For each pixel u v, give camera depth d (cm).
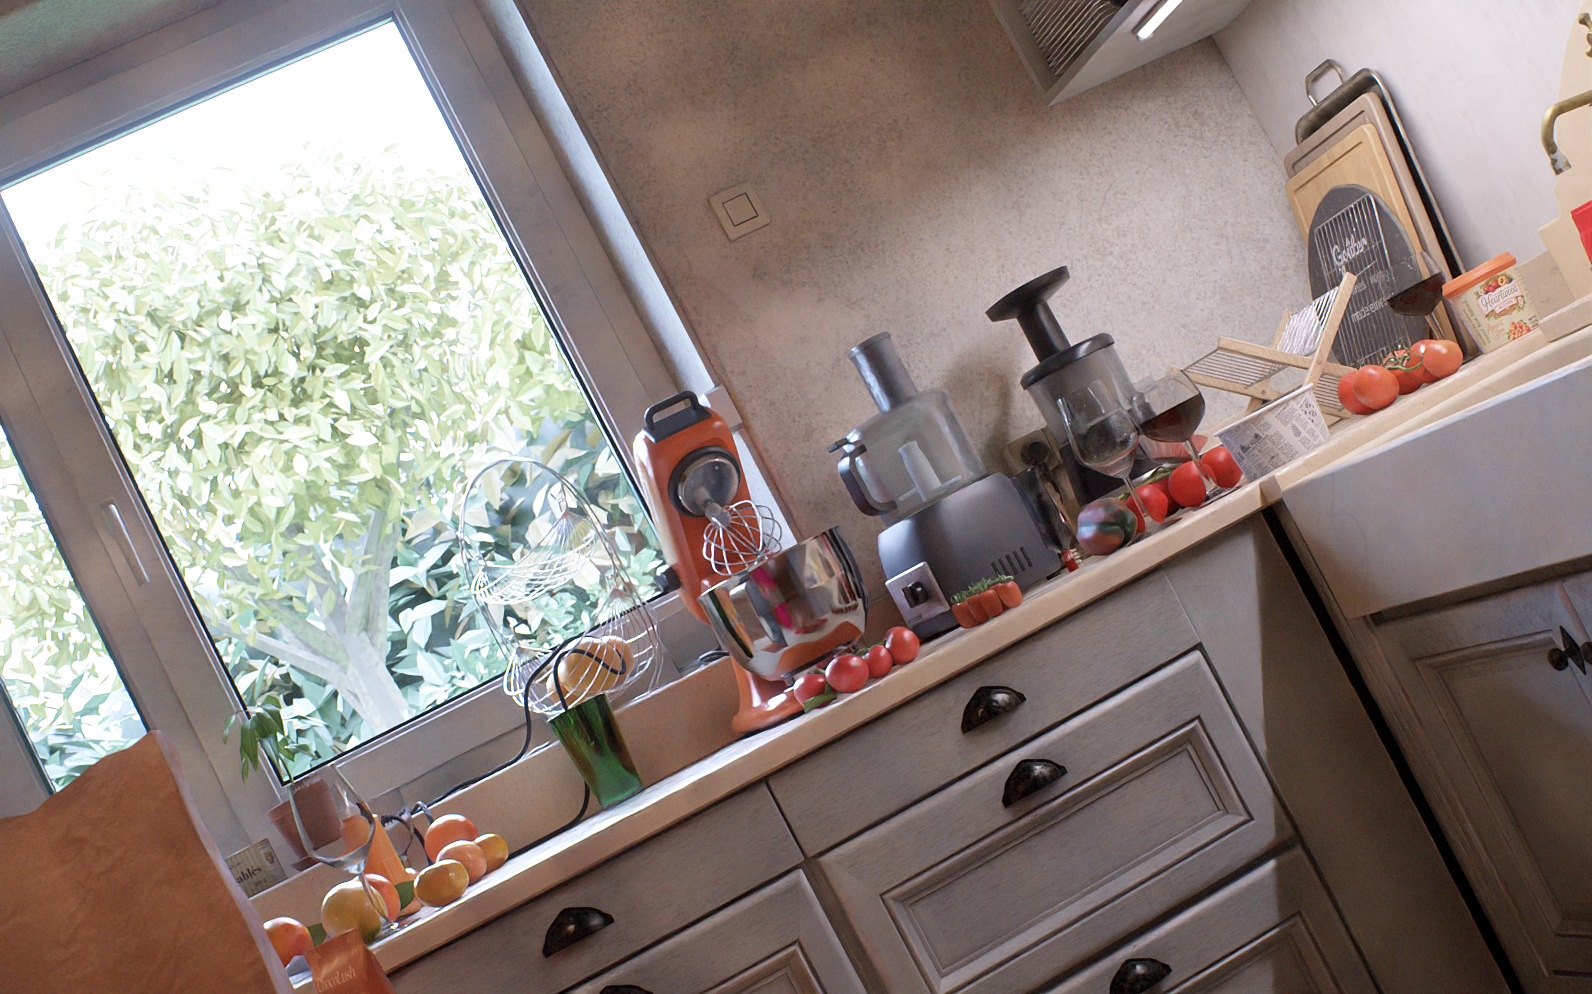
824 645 278.3
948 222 334.6
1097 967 252.0
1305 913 258.1
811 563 277.5
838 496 323.1
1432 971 262.0
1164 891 255.0
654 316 342.8
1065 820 255.9
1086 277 337.7
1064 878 254.6
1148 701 258.8
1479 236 307.4
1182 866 256.0
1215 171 345.8
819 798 249.5
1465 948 263.4
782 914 245.3
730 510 302.1
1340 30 315.1
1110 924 252.9
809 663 279.5
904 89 337.1
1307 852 262.7
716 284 325.1
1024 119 340.4
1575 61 265.5
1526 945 259.3
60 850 115.6
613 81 327.5
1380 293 312.2
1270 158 348.3
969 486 303.4
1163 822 258.4
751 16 334.0
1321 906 258.7
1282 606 266.3
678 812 243.9
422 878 246.1
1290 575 267.3
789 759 247.6
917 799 253.8
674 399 294.9
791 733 248.2
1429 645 248.3
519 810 302.5
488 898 237.8
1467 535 224.5
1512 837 251.6
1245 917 256.5
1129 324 337.8
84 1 319.5
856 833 251.6
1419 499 230.3
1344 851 262.3
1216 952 255.0
